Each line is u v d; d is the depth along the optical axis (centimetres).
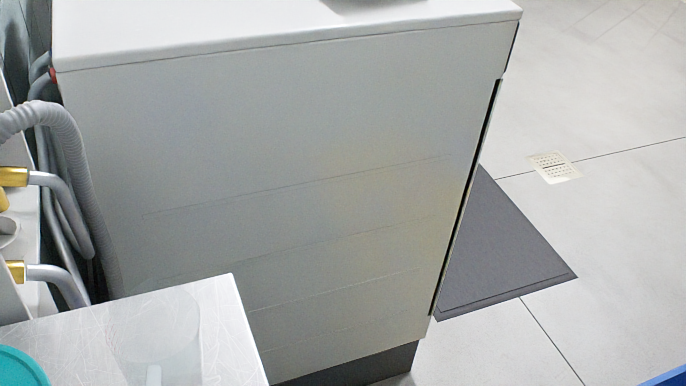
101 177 85.6
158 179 89.9
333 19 86.1
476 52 97.6
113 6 84.2
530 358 177.4
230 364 48.9
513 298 195.1
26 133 114.7
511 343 181.2
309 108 92.1
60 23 79.0
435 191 118.5
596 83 316.8
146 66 76.8
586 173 252.5
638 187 247.9
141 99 79.8
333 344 143.5
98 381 46.6
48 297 68.8
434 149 109.8
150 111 81.5
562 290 199.6
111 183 87.0
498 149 260.9
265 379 48.1
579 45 352.6
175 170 90.0
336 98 92.8
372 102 96.3
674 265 213.0
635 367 177.4
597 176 251.5
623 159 263.0
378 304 139.0
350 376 158.4
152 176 89.1
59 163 152.9
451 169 115.7
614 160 261.8
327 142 98.3
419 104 100.6
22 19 135.7
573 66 330.1
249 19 83.9
